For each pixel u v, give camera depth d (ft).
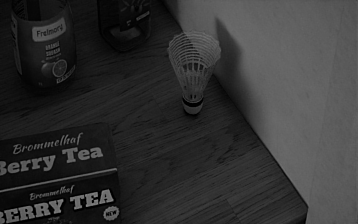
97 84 2.792
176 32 3.032
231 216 2.350
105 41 2.980
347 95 1.912
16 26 2.590
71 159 2.154
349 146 1.967
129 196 2.401
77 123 2.639
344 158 2.003
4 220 2.111
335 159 2.049
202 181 2.454
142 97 2.744
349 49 1.852
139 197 2.399
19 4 2.718
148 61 2.895
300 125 2.305
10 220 2.117
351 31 1.824
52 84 2.701
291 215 2.358
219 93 2.768
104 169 2.127
